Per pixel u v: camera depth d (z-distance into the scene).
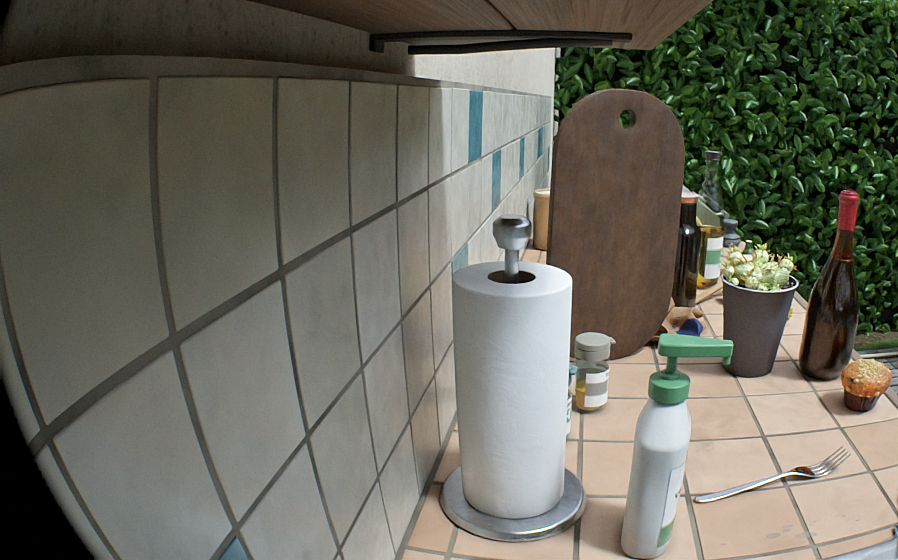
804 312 1.077
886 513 0.434
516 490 0.470
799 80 3.071
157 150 0.162
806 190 3.070
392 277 0.452
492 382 0.452
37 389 0.077
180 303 0.176
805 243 3.194
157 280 0.162
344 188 0.349
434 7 0.323
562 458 0.500
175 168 0.174
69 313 0.106
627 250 0.854
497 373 0.450
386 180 0.432
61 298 0.103
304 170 0.291
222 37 0.235
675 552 0.439
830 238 3.210
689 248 1.052
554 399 0.472
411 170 0.498
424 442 0.539
